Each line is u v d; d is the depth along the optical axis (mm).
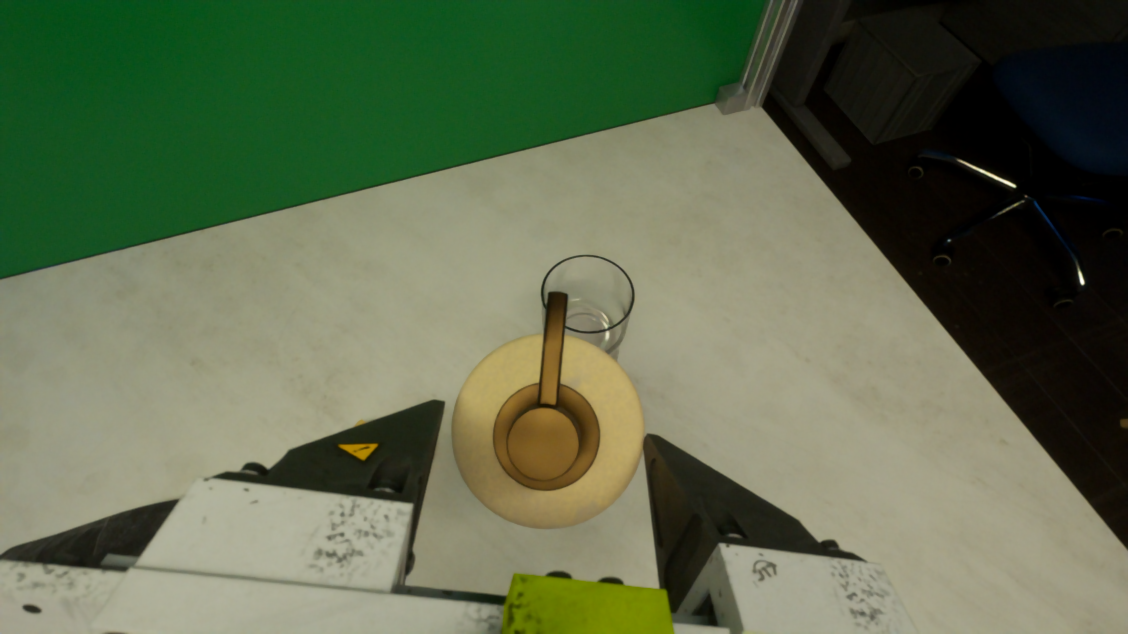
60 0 405
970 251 1615
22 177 497
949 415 534
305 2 466
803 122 1808
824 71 2012
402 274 591
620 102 688
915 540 475
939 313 1502
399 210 635
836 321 583
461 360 544
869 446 516
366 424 151
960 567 466
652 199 659
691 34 643
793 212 657
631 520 474
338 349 544
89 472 477
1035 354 1449
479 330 561
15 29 409
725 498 154
